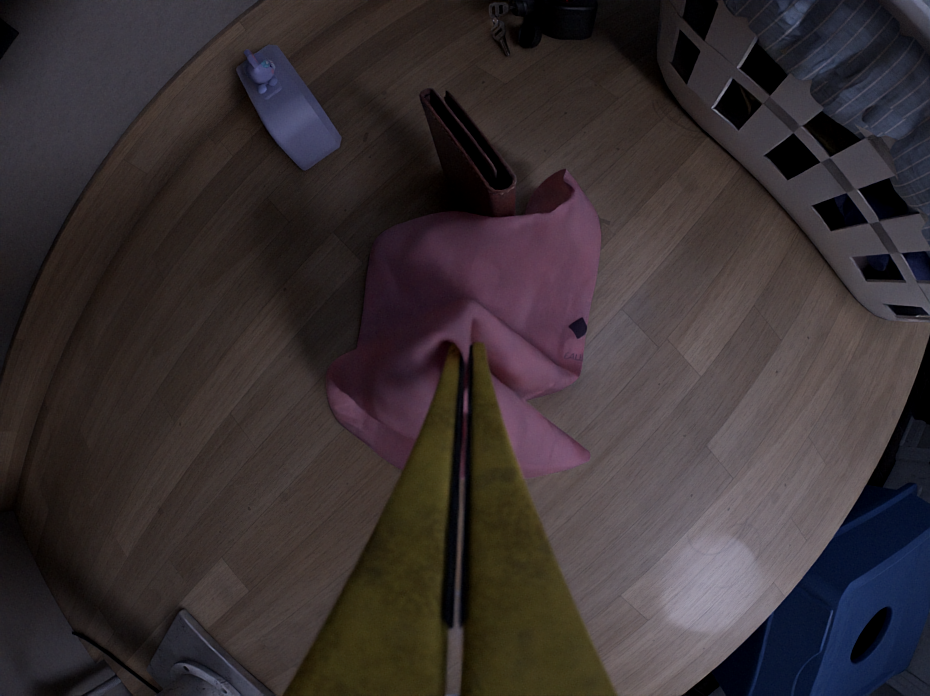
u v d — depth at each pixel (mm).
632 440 280
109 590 322
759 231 281
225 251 335
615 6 319
